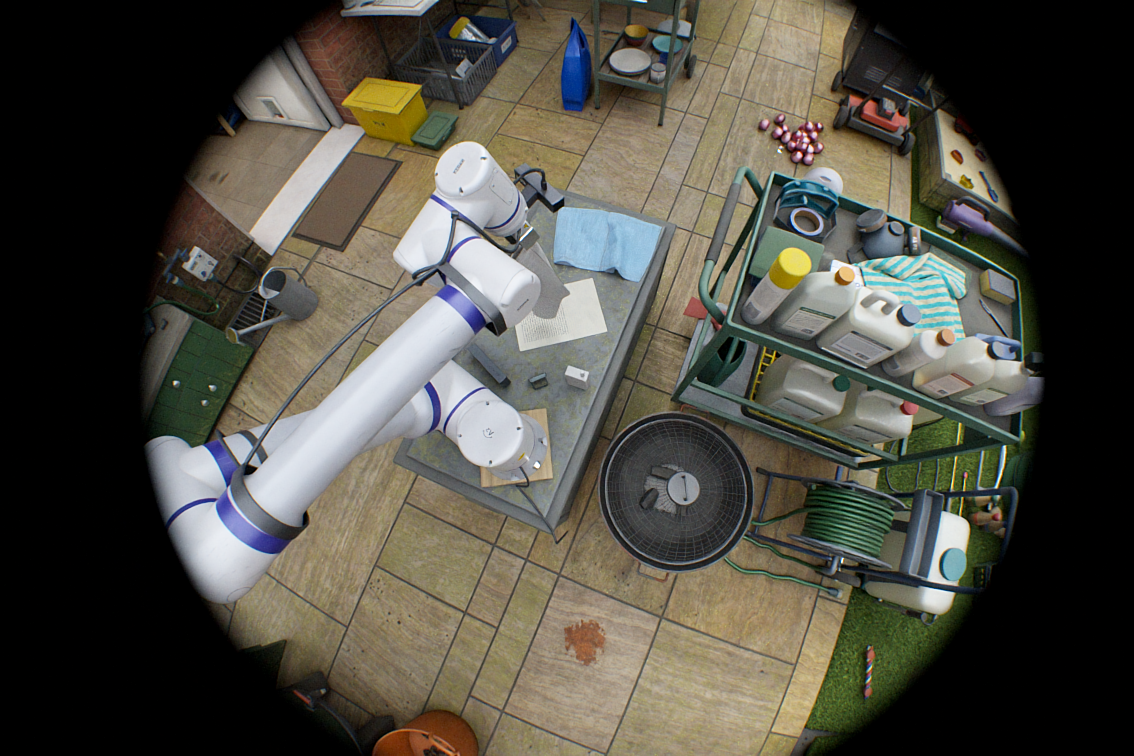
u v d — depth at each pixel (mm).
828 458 1552
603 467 1386
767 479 1684
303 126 2442
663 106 2196
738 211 2121
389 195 2218
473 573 1592
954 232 2085
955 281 961
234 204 2270
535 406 1228
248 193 2292
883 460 1368
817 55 2586
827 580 1544
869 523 1176
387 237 2123
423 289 2012
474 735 1373
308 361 1904
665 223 1448
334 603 1552
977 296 971
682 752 1354
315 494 493
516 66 2556
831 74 2512
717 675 1448
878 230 979
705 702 1416
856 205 1033
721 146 2274
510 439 898
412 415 854
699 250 2046
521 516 1143
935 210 2124
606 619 1528
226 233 1801
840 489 1266
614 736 1388
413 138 2254
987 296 965
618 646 1495
